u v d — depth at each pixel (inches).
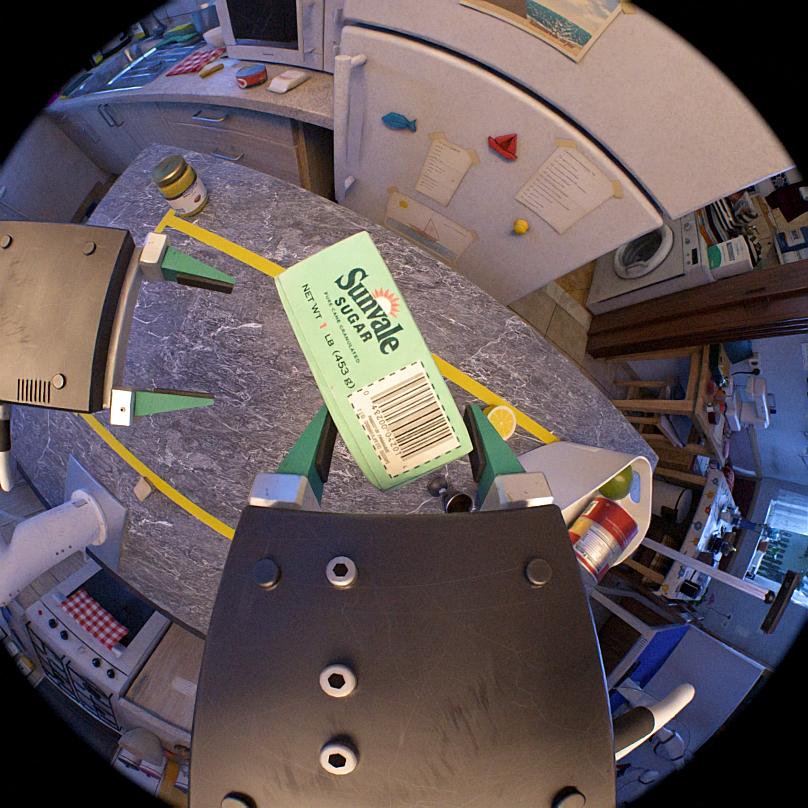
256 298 15.45
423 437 3.69
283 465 3.29
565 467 14.39
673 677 26.61
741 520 35.19
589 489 11.24
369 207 22.61
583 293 57.15
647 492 12.41
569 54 3.95
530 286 22.60
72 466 12.15
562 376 19.48
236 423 15.47
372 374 3.61
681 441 41.41
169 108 13.46
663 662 32.16
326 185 30.09
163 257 3.42
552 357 19.26
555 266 18.35
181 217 13.92
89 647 13.20
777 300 12.68
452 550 2.02
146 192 12.90
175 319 14.40
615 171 8.45
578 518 13.25
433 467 3.75
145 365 14.05
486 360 18.22
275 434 15.95
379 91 9.90
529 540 2.04
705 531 32.36
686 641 31.20
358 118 12.50
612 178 8.90
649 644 26.88
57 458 11.99
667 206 7.89
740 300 19.05
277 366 15.86
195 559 14.89
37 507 23.19
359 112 11.94
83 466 12.65
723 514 33.33
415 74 8.14
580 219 12.91
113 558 12.89
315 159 23.40
